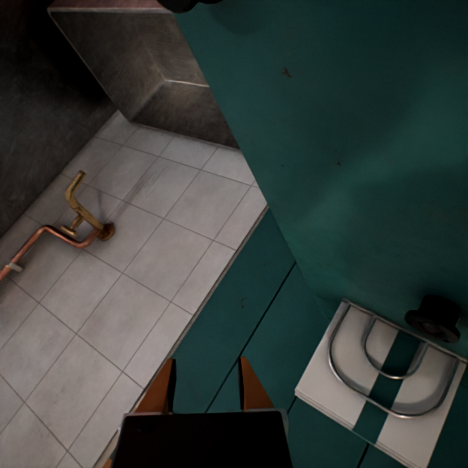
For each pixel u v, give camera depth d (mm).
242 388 245
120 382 915
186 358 883
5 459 907
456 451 636
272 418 195
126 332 985
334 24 173
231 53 225
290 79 216
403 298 377
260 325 867
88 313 1059
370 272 369
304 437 720
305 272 474
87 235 1230
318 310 841
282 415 216
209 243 1050
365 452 686
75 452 860
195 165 1238
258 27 198
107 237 1181
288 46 198
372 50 173
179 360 886
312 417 733
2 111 1248
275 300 887
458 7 140
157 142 1370
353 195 277
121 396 895
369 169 243
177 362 885
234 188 1128
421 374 422
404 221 269
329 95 210
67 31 1196
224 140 1232
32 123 1333
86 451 853
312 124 237
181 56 1362
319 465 689
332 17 170
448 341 337
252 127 276
